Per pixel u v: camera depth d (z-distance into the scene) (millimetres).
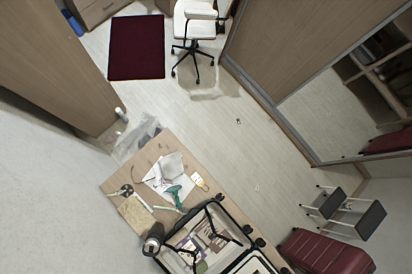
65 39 629
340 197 1214
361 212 1163
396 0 491
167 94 1502
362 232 963
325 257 945
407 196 1012
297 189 1457
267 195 1453
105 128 1454
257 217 1442
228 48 1314
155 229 590
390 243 896
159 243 516
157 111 1492
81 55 746
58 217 386
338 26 653
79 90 915
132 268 492
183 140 1478
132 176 738
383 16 529
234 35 1176
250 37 1085
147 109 1493
